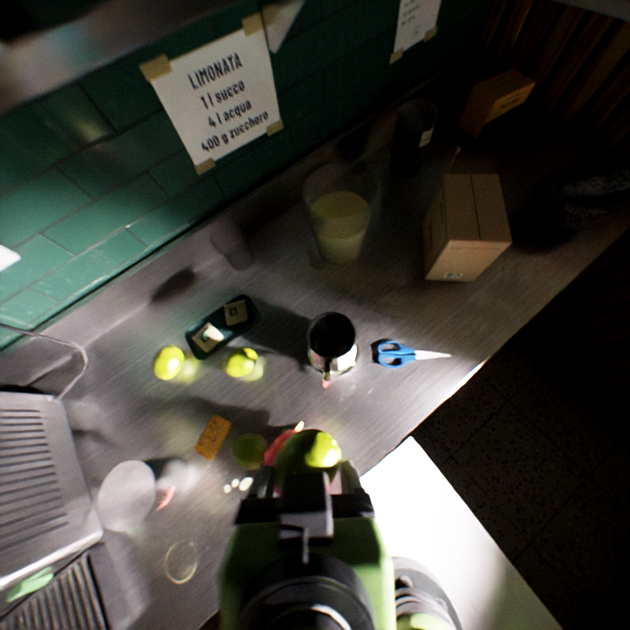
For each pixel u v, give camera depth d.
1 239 0.390
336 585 0.121
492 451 1.183
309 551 0.141
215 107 0.436
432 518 0.552
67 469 0.453
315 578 0.121
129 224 0.492
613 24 0.542
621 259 0.776
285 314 0.574
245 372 0.497
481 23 0.678
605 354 0.987
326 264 0.613
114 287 0.535
